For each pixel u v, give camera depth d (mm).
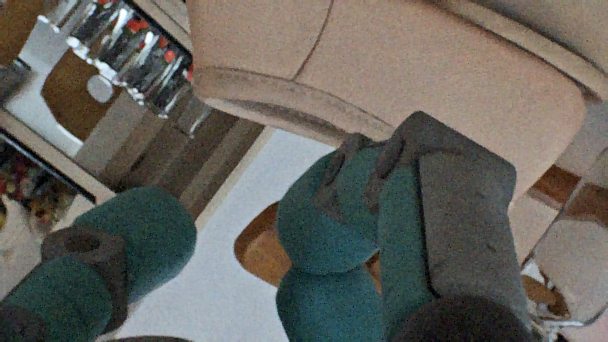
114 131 3320
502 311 188
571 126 463
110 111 3378
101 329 289
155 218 310
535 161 459
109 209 307
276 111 510
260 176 2989
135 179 3090
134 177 3096
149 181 3053
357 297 307
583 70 463
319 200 284
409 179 229
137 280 303
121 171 3140
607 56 448
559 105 456
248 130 2935
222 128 2995
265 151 2972
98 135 3353
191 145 3030
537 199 681
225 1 485
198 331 3039
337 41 465
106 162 3270
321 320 304
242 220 3002
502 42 459
